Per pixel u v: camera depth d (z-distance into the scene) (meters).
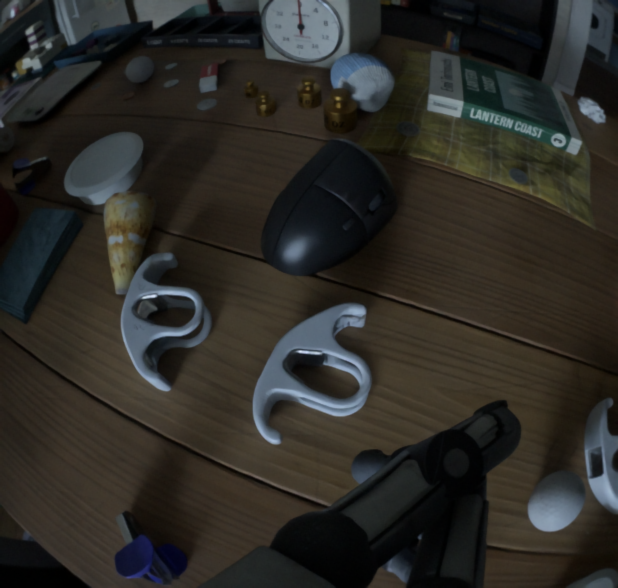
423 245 0.315
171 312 0.298
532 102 0.379
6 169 0.425
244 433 0.253
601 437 0.205
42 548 0.551
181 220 0.340
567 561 0.184
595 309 0.278
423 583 0.053
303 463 0.242
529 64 1.405
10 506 0.218
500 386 0.257
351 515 0.061
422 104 0.406
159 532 0.220
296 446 0.248
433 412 0.253
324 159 0.288
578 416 0.239
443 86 0.387
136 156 0.352
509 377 0.259
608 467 0.193
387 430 0.249
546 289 0.290
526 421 0.243
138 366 0.251
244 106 0.418
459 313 0.285
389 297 0.296
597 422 0.216
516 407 0.249
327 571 0.051
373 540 0.056
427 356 0.272
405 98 0.410
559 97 0.392
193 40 0.509
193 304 0.295
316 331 0.257
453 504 0.074
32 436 0.251
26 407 0.262
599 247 0.308
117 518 0.210
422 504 0.061
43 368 0.279
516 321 0.279
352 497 0.066
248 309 0.296
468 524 0.069
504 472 0.228
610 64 2.147
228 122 0.405
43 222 0.334
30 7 1.035
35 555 0.499
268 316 0.292
